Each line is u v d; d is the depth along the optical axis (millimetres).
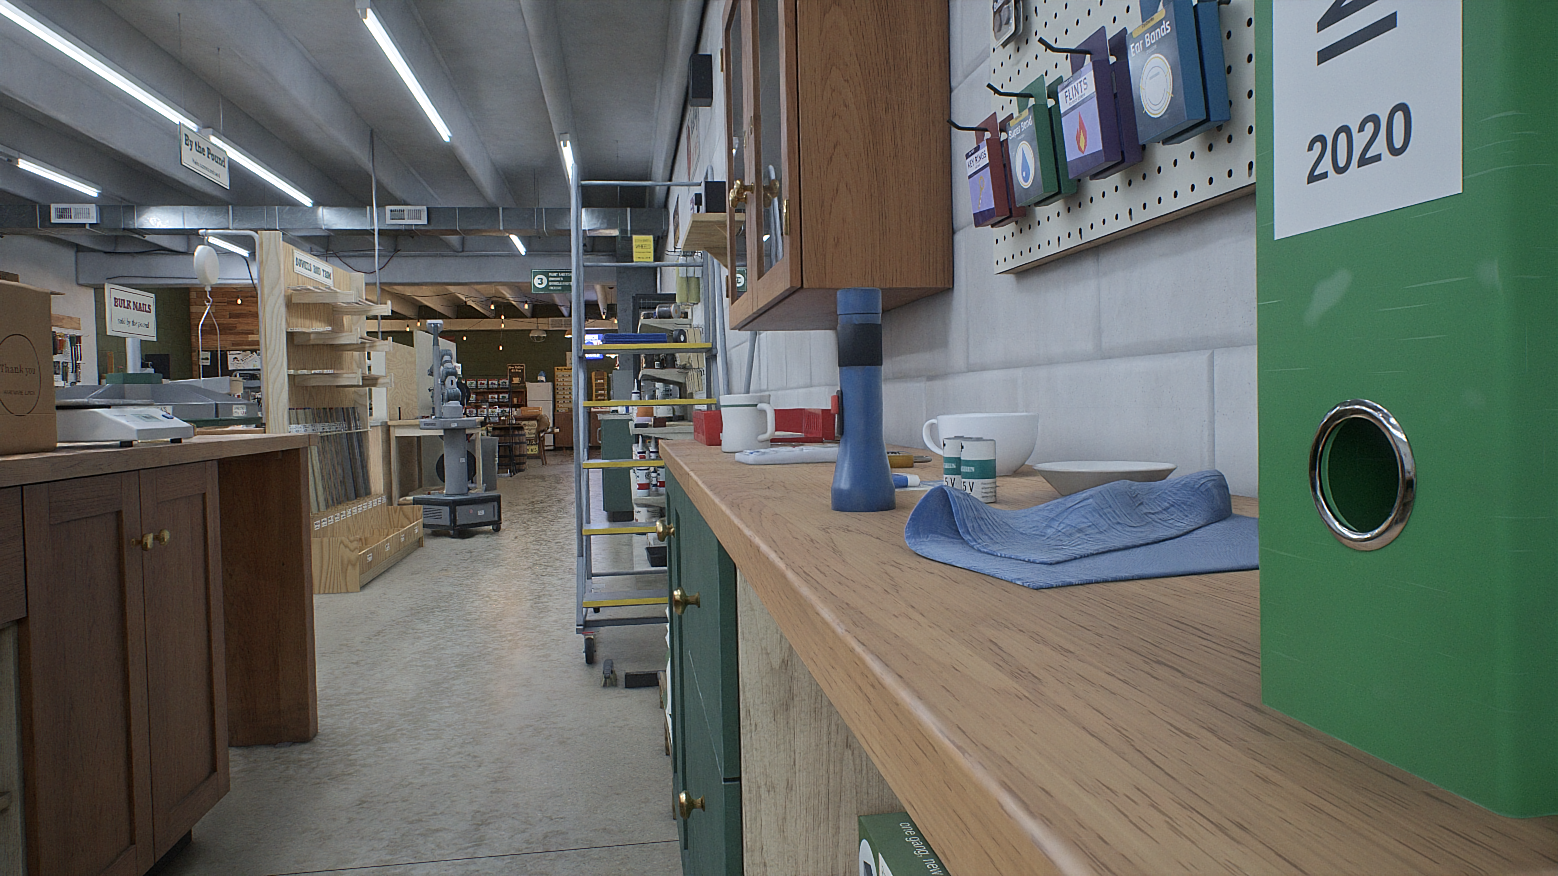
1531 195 190
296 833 2405
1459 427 201
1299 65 245
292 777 2774
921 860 880
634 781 2684
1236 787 211
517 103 7857
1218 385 833
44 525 1672
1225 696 274
